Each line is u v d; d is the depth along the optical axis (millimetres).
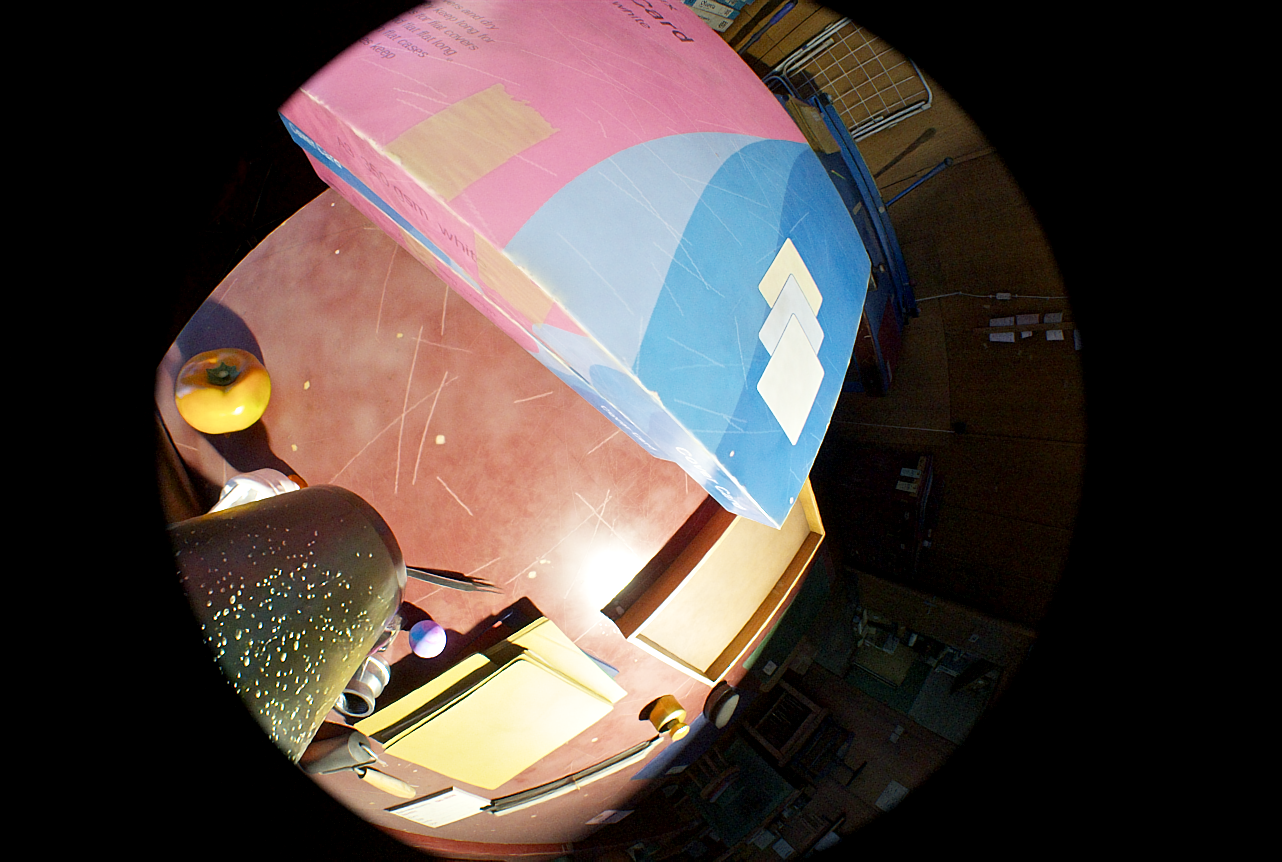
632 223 100
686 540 345
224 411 94
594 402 252
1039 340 531
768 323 139
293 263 140
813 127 481
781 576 457
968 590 1557
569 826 307
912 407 1335
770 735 1976
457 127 65
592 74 83
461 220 74
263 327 134
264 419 142
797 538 467
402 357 199
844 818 900
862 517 1788
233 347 121
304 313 153
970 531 1340
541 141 80
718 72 119
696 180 113
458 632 228
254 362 121
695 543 340
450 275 176
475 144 70
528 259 84
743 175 128
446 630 222
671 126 105
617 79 89
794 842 928
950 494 1388
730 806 1313
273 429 147
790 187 152
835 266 180
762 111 140
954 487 1334
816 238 166
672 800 1765
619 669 318
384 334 189
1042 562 791
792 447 156
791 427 154
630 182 98
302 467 162
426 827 177
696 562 315
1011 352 681
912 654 2761
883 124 561
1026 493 838
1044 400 602
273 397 146
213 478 114
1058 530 653
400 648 200
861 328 650
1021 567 972
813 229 165
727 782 938
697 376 118
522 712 228
